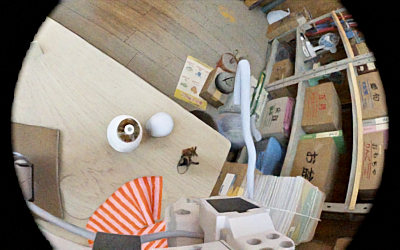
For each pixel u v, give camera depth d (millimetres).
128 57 1029
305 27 1456
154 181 284
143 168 280
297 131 952
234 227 67
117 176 255
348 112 1015
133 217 255
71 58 224
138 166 276
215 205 92
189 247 53
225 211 81
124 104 274
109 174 249
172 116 316
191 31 1303
